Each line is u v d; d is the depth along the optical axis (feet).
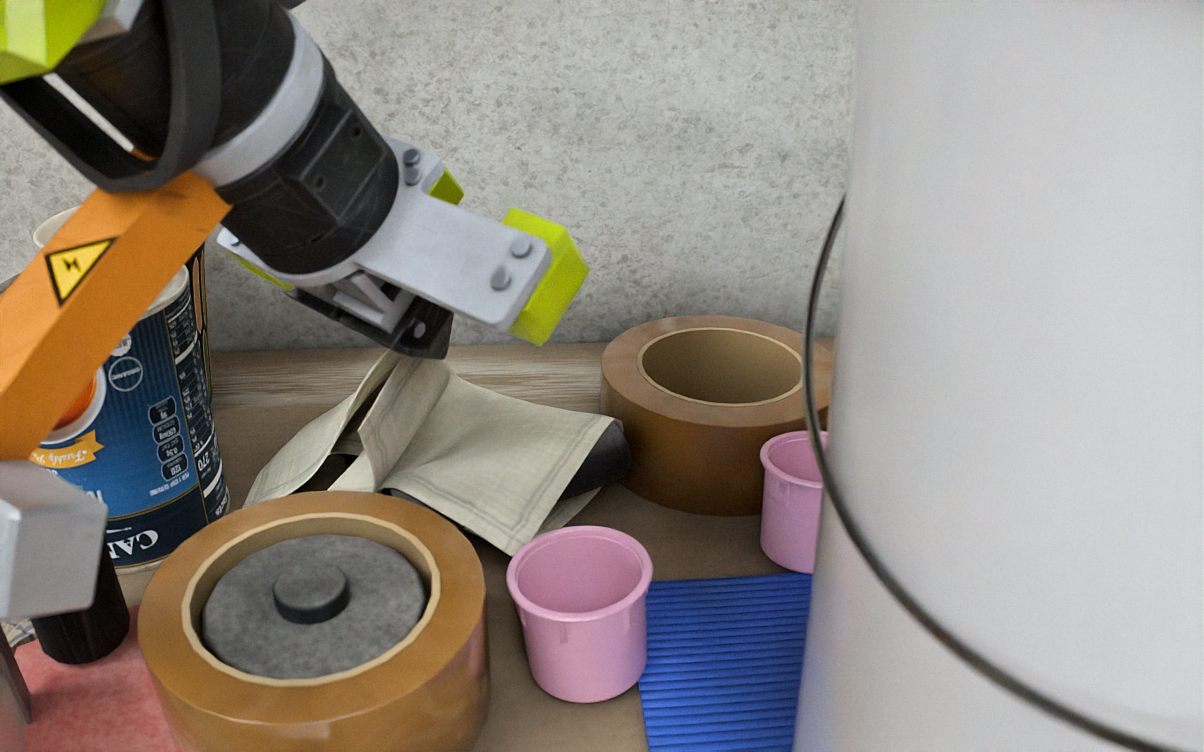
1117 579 0.426
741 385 1.656
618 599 1.160
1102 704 0.452
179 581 0.969
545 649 1.045
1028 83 0.407
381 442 1.155
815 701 0.769
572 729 1.047
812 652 0.784
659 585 1.258
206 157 0.770
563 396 1.732
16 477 0.641
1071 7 0.374
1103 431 0.414
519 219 0.912
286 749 0.822
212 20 0.681
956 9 0.444
